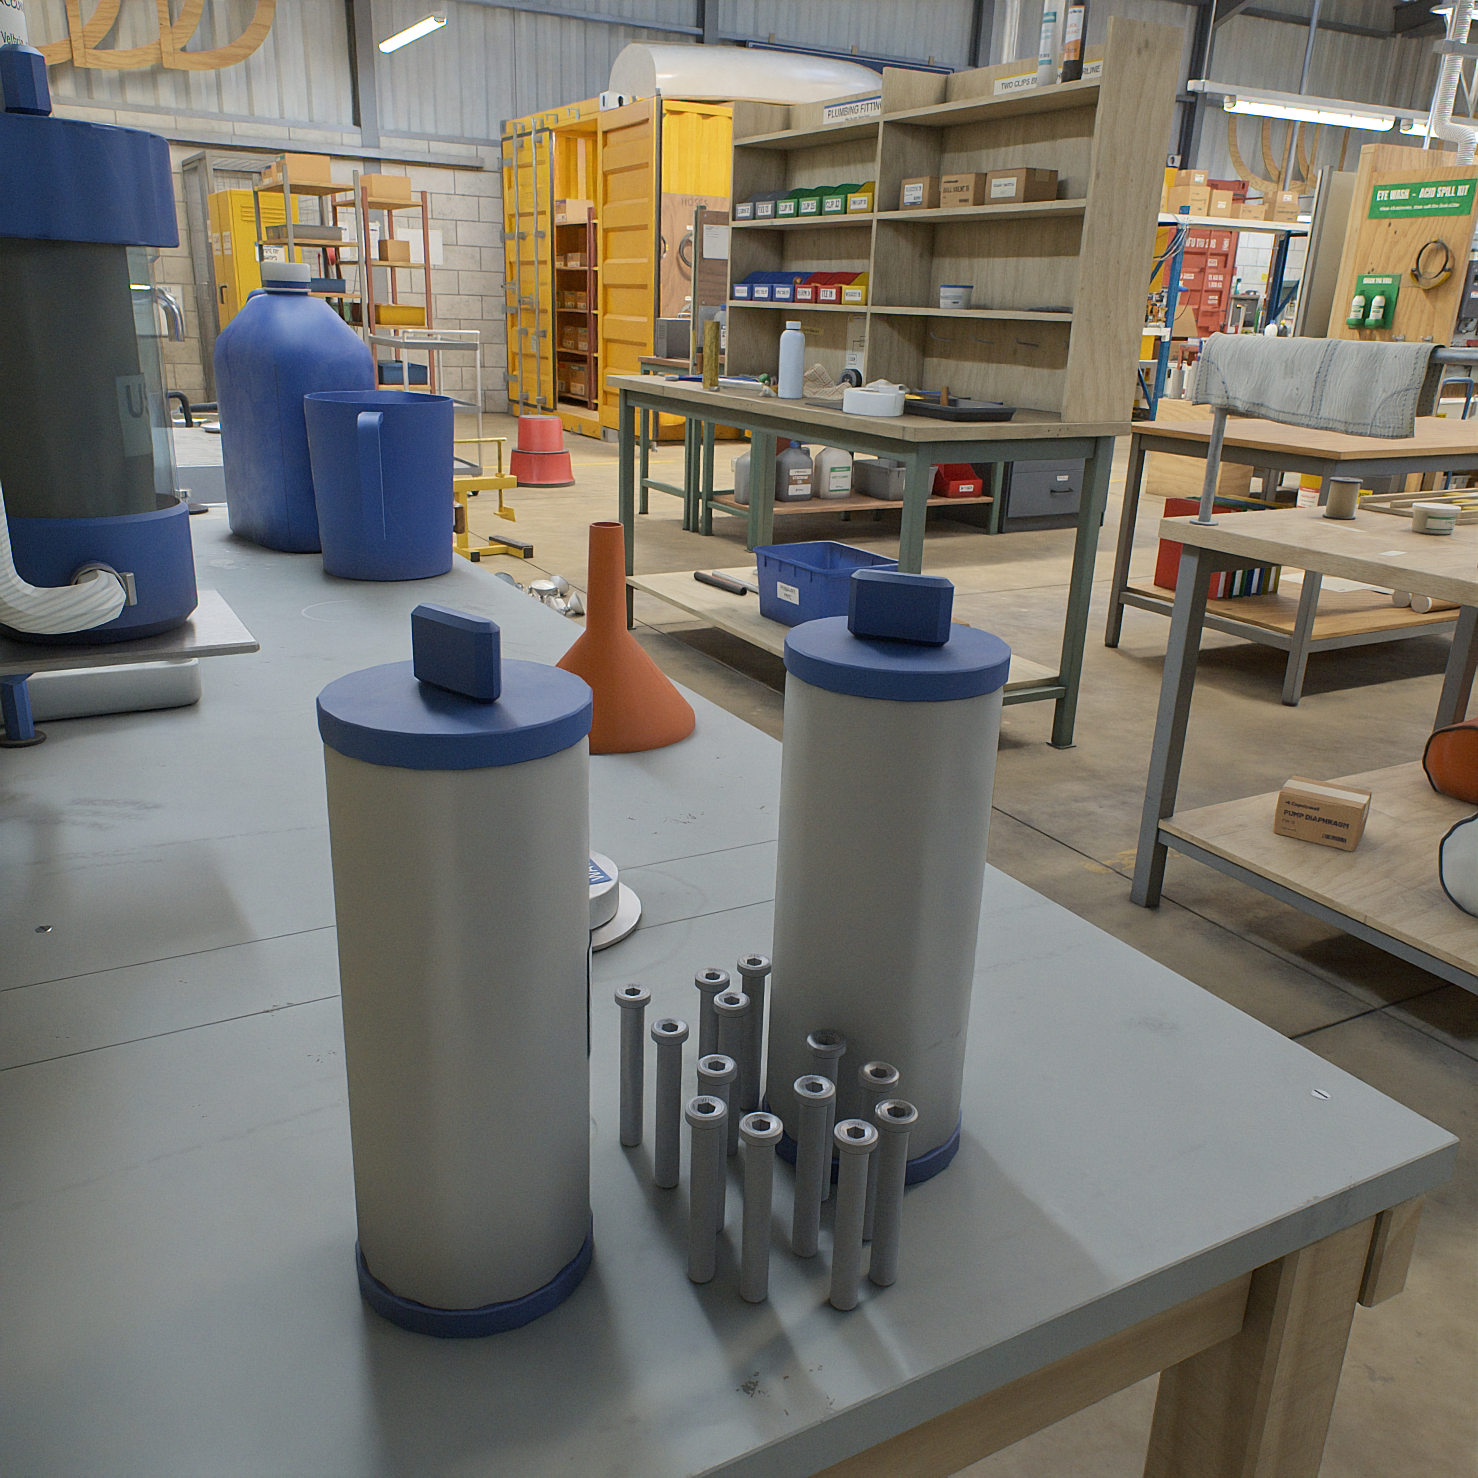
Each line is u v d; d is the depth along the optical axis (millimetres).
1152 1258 400
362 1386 344
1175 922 2635
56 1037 495
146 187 554
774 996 436
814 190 4212
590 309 11534
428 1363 351
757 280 4647
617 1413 338
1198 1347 445
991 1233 407
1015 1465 1394
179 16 10612
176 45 10660
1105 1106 474
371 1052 339
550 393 11622
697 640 4658
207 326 10993
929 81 3778
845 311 4392
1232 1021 534
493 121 12211
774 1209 414
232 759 785
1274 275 13620
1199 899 2742
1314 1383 469
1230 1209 423
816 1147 381
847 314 4384
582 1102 365
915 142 3816
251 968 548
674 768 796
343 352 1348
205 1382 344
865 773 381
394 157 11624
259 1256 388
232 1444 326
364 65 11362
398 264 8161
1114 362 3283
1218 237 15013
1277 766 3566
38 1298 370
